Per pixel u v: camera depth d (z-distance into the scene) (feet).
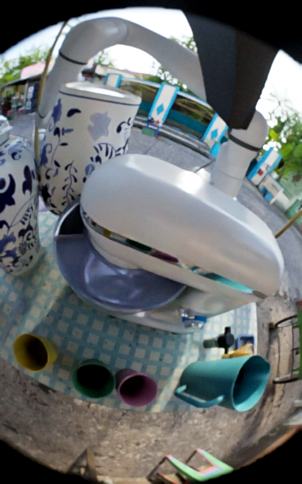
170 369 0.971
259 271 0.483
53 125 0.495
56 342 0.844
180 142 16.696
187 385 0.797
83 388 0.583
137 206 0.421
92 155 0.663
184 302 0.819
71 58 0.249
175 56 0.267
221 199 0.506
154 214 0.427
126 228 0.459
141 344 1.049
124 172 0.414
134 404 0.557
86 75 9.490
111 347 0.968
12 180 0.450
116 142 0.681
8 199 0.473
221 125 16.222
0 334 0.661
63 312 0.998
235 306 0.714
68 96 0.369
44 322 0.893
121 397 0.596
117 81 13.209
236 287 0.555
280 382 2.158
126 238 0.484
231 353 1.041
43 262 1.156
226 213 0.451
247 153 0.625
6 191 0.442
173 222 0.433
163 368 0.966
